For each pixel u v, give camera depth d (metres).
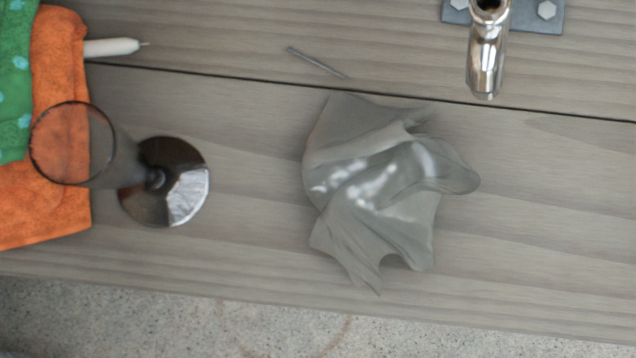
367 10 0.891
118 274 0.861
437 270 0.863
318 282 0.861
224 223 0.867
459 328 1.650
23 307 1.649
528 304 0.860
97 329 1.645
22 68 0.826
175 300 1.652
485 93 0.775
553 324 0.858
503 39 0.762
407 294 0.860
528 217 0.869
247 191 0.870
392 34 0.888
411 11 0.891
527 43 0.888
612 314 0.860
